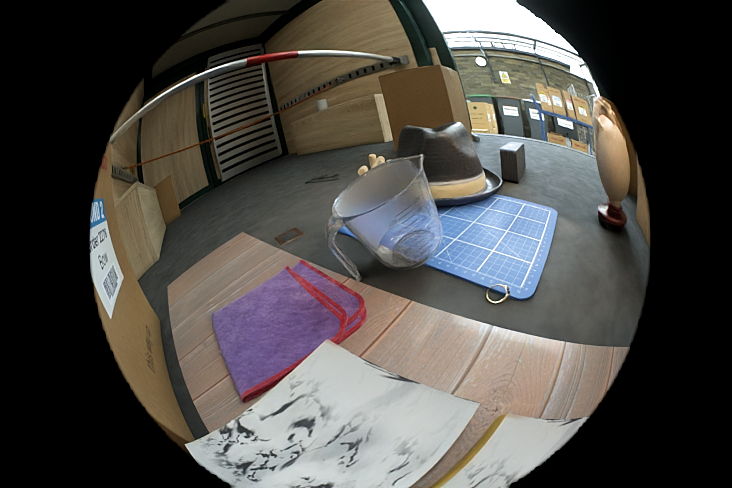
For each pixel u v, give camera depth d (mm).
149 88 586
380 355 157
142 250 435
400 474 53
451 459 68
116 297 78
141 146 955
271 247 354
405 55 1087
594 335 89
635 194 196
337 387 109
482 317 166
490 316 164
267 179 1070
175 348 169
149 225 497
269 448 68
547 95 1491
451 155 332
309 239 355
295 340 172
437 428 76
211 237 501
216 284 288
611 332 71
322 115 1447
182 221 945
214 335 194
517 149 373
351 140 1416
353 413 93
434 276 225
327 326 182
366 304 208
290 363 151
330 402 101
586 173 411
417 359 147
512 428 56
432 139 329
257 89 1851
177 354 161
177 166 1479
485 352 135
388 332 175
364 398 101
